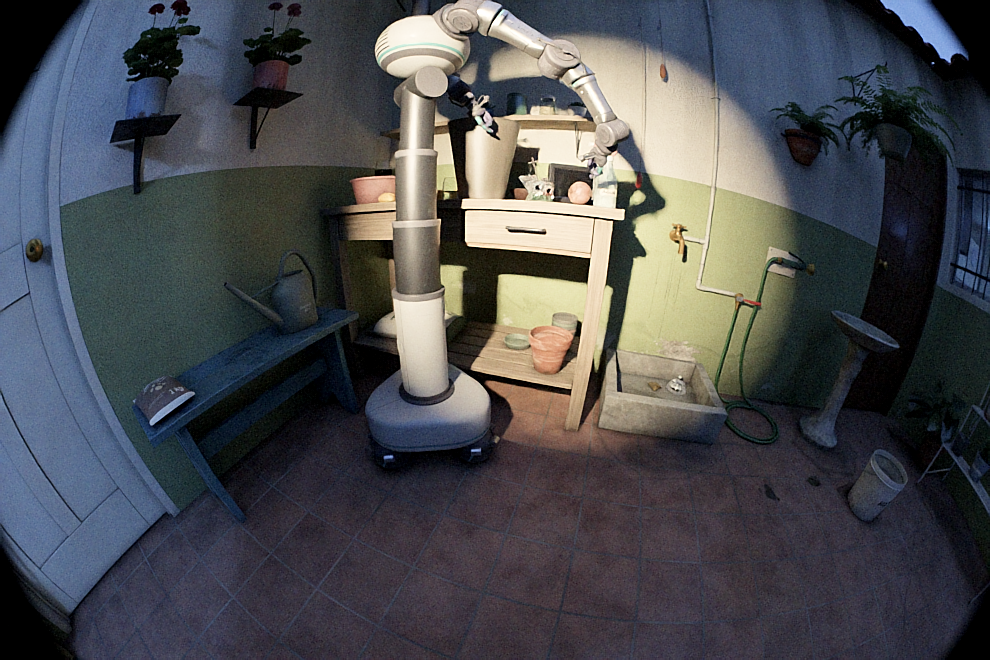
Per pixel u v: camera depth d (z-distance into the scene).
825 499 0.702
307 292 0.958
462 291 1.692
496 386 1.505
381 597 0.566
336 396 1.229
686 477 0.960
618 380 1.484
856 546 0.453
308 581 0.553
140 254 0.437
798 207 0.958
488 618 0.550
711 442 1.100
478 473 1.004
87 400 0.297
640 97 1.023
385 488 0.905
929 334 0.711
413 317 0.817
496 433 1.198
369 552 0.683
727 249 1.184
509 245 0.994
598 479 0.984
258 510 0.709
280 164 0.858
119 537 0.298
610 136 0.576
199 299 0.682
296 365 1.169
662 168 1.140
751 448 1.055
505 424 1.250
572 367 1.259
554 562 0.703
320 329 0.977
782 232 1.043
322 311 1.143
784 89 0.723
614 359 1.442
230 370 0.687
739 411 1.307
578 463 1.057
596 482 0.972
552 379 1.172
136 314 0.457
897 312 0.864
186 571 0.403
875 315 0.964
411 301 0.795
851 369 0.847
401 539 0.741
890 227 0.736
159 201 0.452
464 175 0.968
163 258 0.521
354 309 1.500
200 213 0.611
